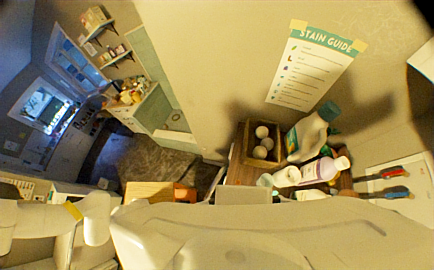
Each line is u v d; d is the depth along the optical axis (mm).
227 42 214
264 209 65
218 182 723
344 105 212
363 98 152
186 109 584
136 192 680
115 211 403
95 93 1553
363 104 164
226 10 135
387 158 157
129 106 1088
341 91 185
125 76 1109
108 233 307
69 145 1703
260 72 272
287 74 238
